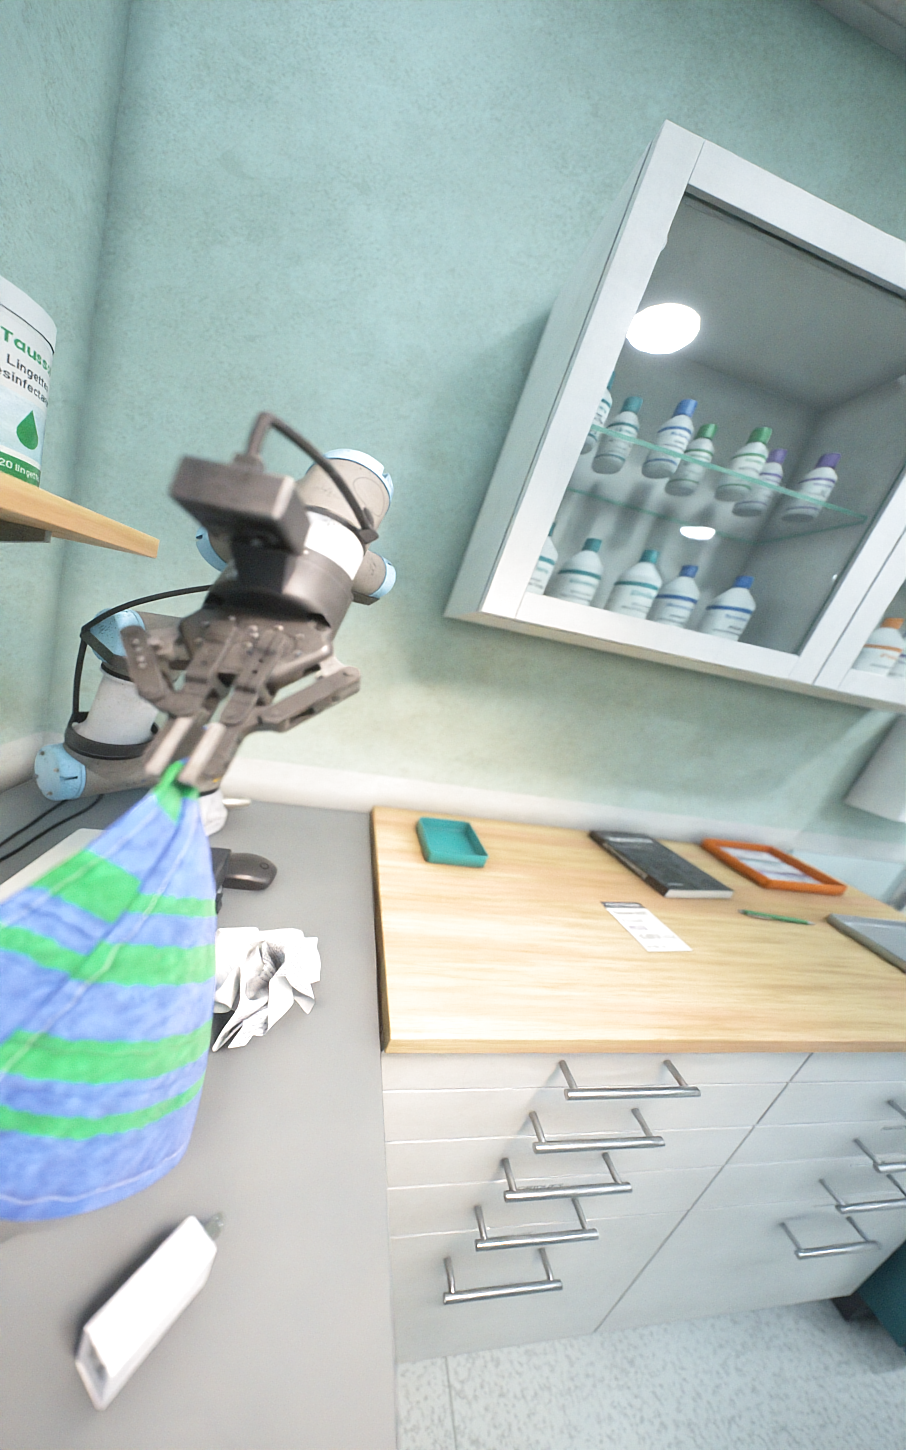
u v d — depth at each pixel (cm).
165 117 52.6
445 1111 44.1
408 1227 49.6
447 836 77.3
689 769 95.1
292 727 23.0
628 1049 42.3
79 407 59.6
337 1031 38.3
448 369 65.1
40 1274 22.0
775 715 93.9
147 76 51.4
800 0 57.9
